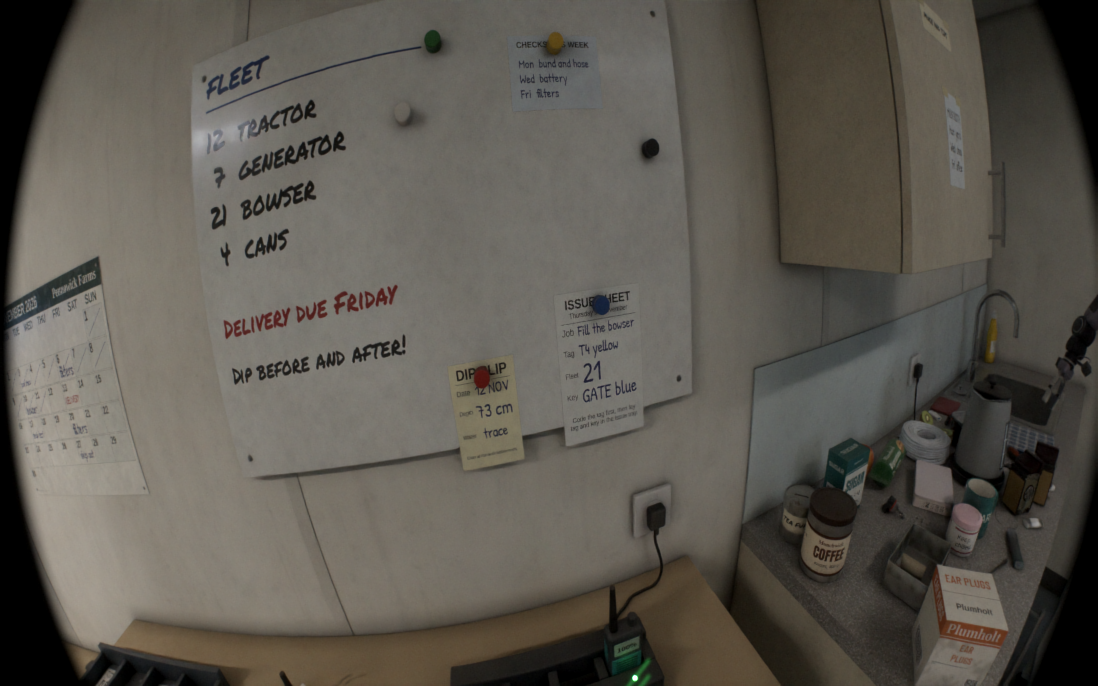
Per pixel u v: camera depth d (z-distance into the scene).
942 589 0.304
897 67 0.336
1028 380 0.798
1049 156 0.644
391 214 0.478
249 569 0.512
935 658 0.272
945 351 0.966
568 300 0.555
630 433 0.645
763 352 0.695
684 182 0.571
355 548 0.559
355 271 0.477
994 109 0.870
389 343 0.503
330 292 0.471
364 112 0.445
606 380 0.589
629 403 0.605
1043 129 0.645
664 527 0.700
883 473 0.687
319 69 0.416
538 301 0.545
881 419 0.865
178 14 0.338
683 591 0.636
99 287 0.360
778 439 0.738
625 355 0.590
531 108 0.499
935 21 0.347
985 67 0.856
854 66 0.407
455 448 0.549
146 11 0.311
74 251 0.329
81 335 0.353
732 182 0.622
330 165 0.445
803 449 0.770
